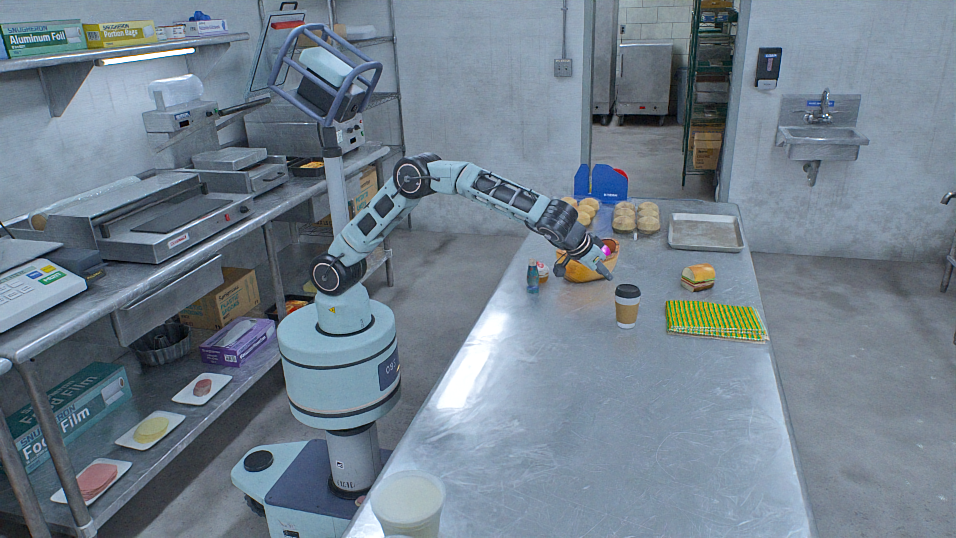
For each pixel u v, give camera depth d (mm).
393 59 4618
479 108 4583
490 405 1390
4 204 2408
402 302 3919
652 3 8686
